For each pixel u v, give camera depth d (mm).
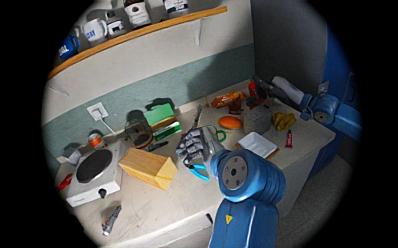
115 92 703
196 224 485
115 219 418
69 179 630
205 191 450
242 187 176
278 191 189
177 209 422
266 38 708
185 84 813
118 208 444
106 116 746
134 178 557
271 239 159
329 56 475
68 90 612
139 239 378
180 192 467
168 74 753
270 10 599
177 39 681
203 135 338
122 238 374
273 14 596
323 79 527
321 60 484
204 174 502
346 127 381
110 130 794
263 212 164
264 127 571
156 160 486
